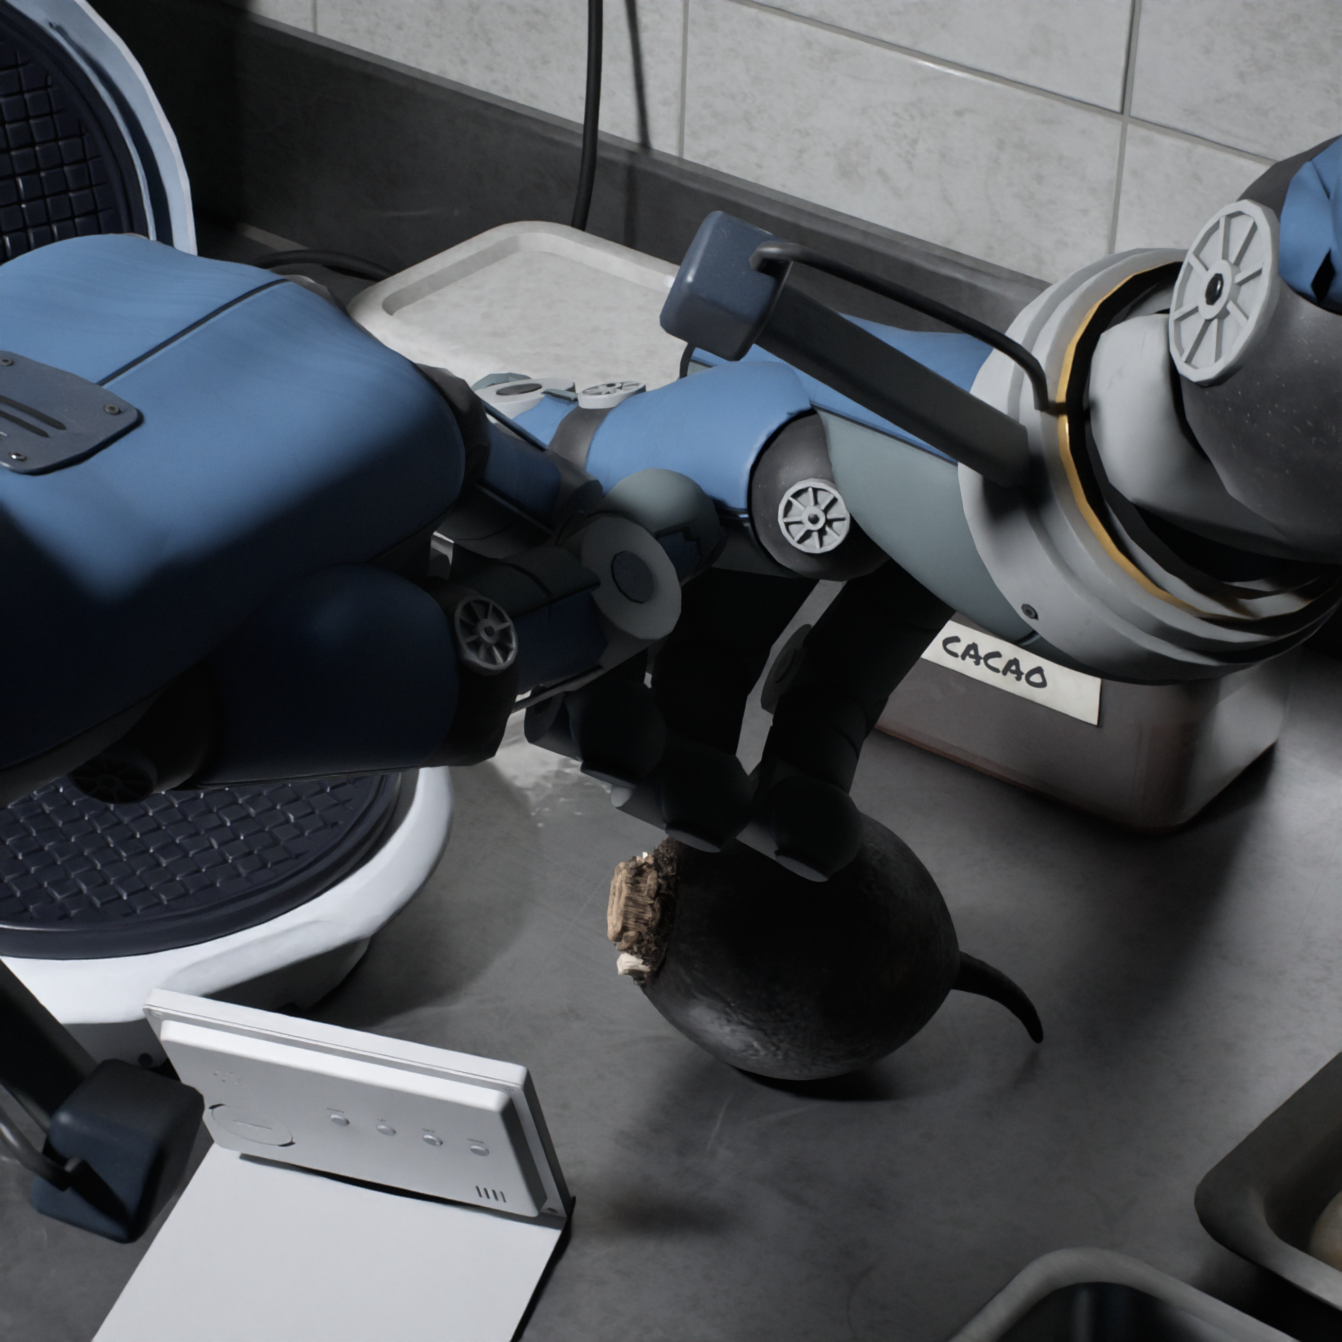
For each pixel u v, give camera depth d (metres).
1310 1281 0.907
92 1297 0.920
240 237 1.512
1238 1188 0.939
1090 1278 0.876
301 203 1.487
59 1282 0.924
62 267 0.668
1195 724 1.100
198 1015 0.891
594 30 1.313
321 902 0.997
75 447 0.611
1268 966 1.066
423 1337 0.906
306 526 0.631
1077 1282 0.874
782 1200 0.963
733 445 0.758
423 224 1.443
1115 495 0.660
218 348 0.654
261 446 0.632
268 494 0.625
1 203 1.107
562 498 0.744
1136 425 0.642
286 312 0.673
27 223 1.113
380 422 0.654
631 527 0.722
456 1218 0.945
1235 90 1.180
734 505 0.757
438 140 1.417
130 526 0.599
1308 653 1.232
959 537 0.703
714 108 1.334
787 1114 0.996
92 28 1.114
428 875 1.025
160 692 0.608
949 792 1.146
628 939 0.975
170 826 1.015
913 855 0.993
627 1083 1.006
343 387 0.657
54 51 1.108
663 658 0.882
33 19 1.101
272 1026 0.887
